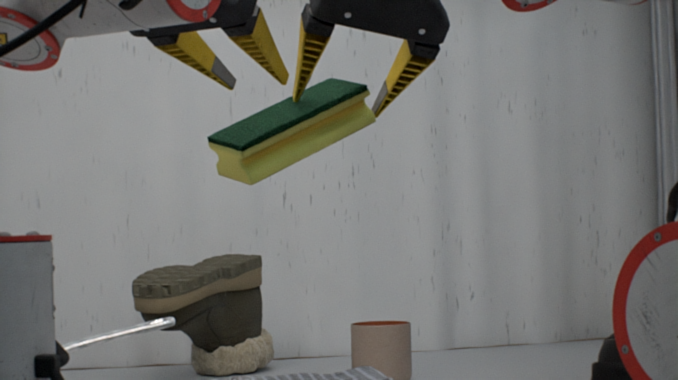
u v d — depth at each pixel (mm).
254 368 1773
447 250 2059
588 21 2150
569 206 2132
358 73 2021
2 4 827
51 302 667
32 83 1878
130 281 1909
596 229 2147
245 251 1959
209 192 1951
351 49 2017
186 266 1754
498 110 2097
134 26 826
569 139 2136
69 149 1895
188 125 1941
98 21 825
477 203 2074
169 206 1931
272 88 1989
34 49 864
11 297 631
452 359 1895
